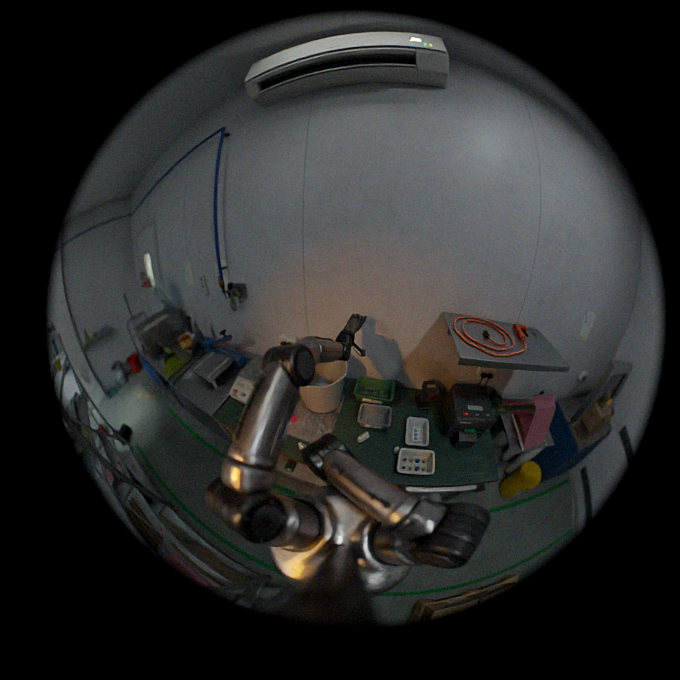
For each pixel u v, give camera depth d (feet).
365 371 3.671
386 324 3.111
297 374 1.169
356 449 2.395
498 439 3.934
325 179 2.270
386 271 2.725
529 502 1.812
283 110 1.669
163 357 3.461
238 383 3.063
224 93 1.107
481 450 2.146
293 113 1.706
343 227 2.567
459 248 2.308
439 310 2.789
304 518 0.687
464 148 1.583
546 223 1.637
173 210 2.979
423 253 2.478
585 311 1.843
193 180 2.510
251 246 3.018
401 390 3.515
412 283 2.712
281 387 1.048
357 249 2.674
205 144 2.022
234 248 3.114
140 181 2.518
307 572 0.355
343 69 0.893
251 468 0.639
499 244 2.095
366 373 3.689
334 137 1.908
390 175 2.074
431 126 1.534
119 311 4.251
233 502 0.459
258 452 0.727
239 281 3.433
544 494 1.716
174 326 4.079
